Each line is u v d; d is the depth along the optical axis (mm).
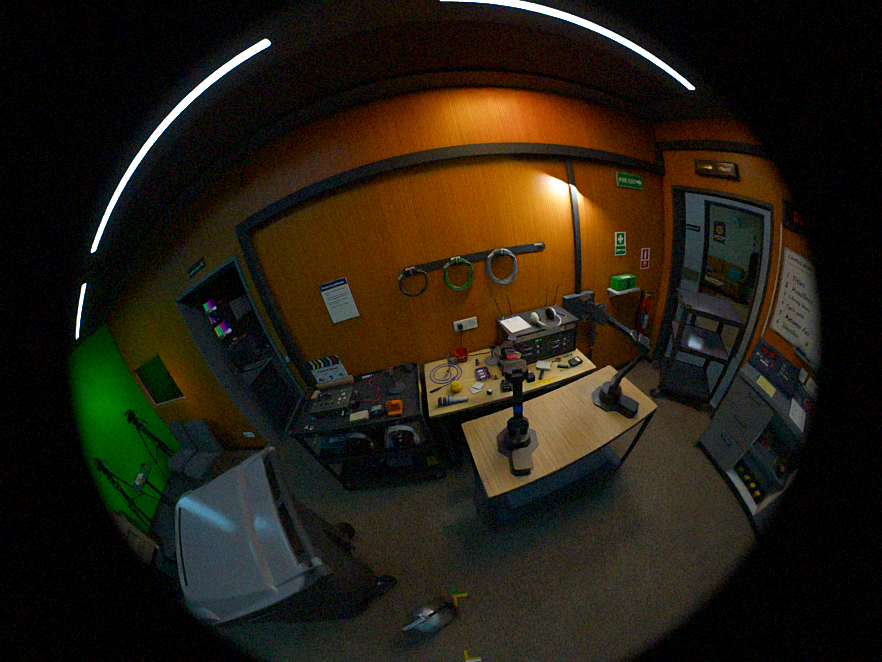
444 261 1455
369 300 1521
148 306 1073
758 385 482
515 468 877
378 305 1548
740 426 608
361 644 457
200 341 1458
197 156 500
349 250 1339
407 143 1053
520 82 790
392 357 1762
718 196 704
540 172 1208
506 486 858
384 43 377
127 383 1185
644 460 1261
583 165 1176
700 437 1025
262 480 728
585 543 933
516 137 1076
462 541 1196
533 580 826
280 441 2299
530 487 1254
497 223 1371
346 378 1646
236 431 2009
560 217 1377
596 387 1200
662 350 1863
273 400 2579
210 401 1750
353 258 1368
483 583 889
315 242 1273
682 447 1153
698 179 778
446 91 876
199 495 521
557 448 951
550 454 936
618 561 709
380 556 1138
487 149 1070
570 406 1145
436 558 1104
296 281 1371
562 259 1536
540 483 1257
